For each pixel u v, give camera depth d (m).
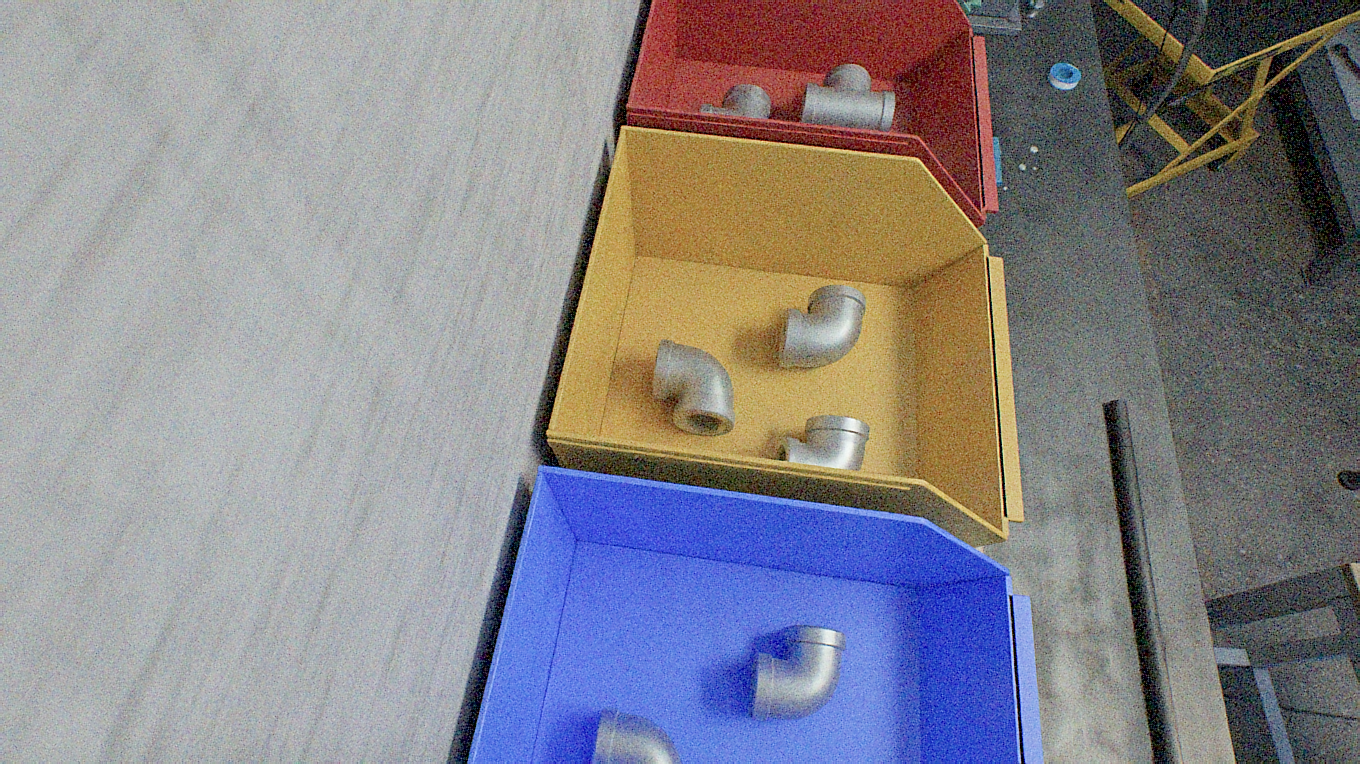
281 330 0.140
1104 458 0.963
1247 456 1.878
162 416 0.113
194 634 0.126
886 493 0.336
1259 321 2.070
